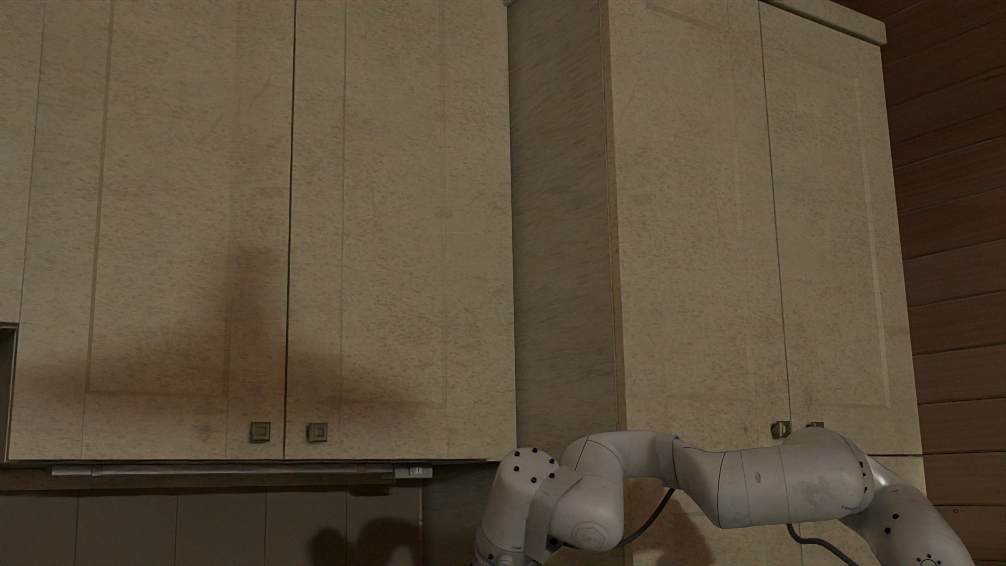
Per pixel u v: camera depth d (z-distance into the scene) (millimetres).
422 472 1697
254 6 1557
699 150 1703
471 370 1668
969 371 2277
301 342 1501
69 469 1385
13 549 1533
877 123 2020
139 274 1387
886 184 1999
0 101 1288
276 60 1562
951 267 2340
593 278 1587
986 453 2227
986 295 2262
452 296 1673
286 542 1783
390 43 1701
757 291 1714
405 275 1636
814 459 1048
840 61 1984
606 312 1552
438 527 1902
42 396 1281
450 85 1750
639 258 1565
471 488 1820
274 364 1470
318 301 1529
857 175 1959
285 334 1489
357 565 1853
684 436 1553
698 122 1715
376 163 1642
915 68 2277
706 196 1693
